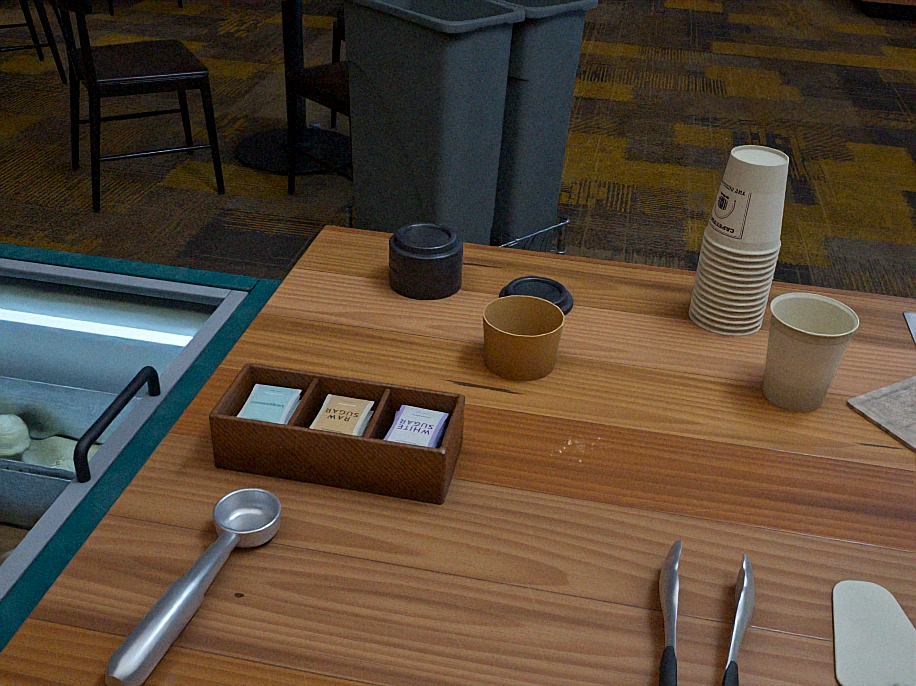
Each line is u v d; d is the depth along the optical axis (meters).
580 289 1.124
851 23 6.367
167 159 3.844
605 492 0.818
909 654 0.679
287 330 1.019
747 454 0.872
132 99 4.445
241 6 6.041
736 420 0.915
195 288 1.187
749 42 5.826
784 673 0.664
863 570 0.753
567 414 0.912
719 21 6.253
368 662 0.657
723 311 1.038
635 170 3.962
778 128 4.491
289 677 0.644
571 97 2.781
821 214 3.660
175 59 3.407
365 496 0.801
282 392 0.850
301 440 0.789
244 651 0.660
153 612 0.652
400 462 0.780
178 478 0.810
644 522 0.789
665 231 3.469
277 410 0.826
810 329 0.952
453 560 0.743
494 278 1.138
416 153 2.620
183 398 0.986
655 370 0.984
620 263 1.186
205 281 1.197
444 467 0.776
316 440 0.786
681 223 3.534
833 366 0.904
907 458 0.877
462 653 0.667
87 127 4.111
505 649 0.672
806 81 5.170
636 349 1.017
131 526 0.759
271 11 5.965
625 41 5.719
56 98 4.411
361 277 1.126
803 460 0.868
